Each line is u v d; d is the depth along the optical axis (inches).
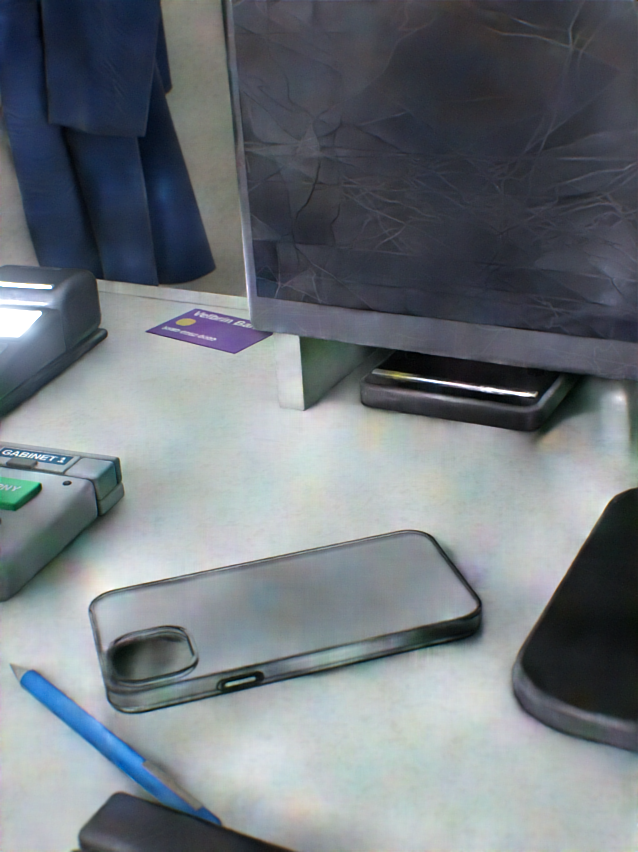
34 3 54.56
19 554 22.49
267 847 15.75
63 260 59.08
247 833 16.97
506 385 28.59
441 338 20.49
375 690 19.65
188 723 19.18
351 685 19.80
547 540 23.48
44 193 57.57
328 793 17.59
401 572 21.99
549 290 19.22
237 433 28.55
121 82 55.10
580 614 20.27
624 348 19.06
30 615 22.17
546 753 18.08
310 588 21.69
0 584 22.17
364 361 32.03
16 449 26.05
